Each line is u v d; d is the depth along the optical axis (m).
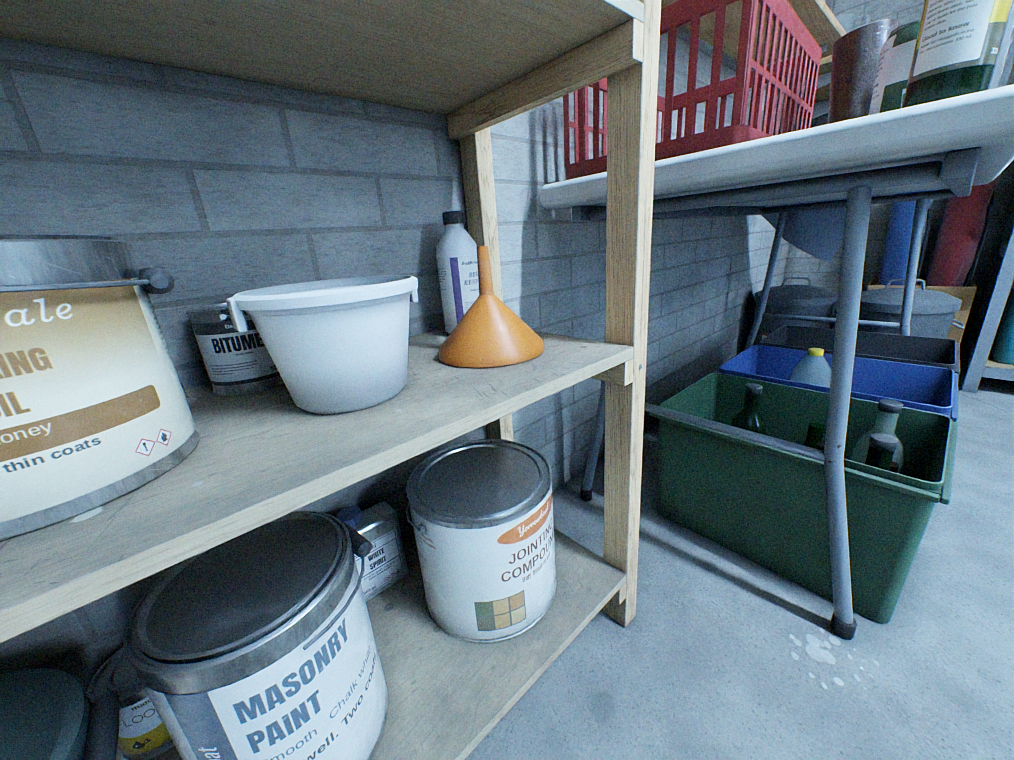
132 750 0.425
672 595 0.711
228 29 0.352
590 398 1.065
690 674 0.583
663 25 0.548
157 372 0.279
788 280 2.098
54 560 0.201
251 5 0.322
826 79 1.397
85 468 0.236
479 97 0.561
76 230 0.390
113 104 0.391
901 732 0.500
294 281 0.529
